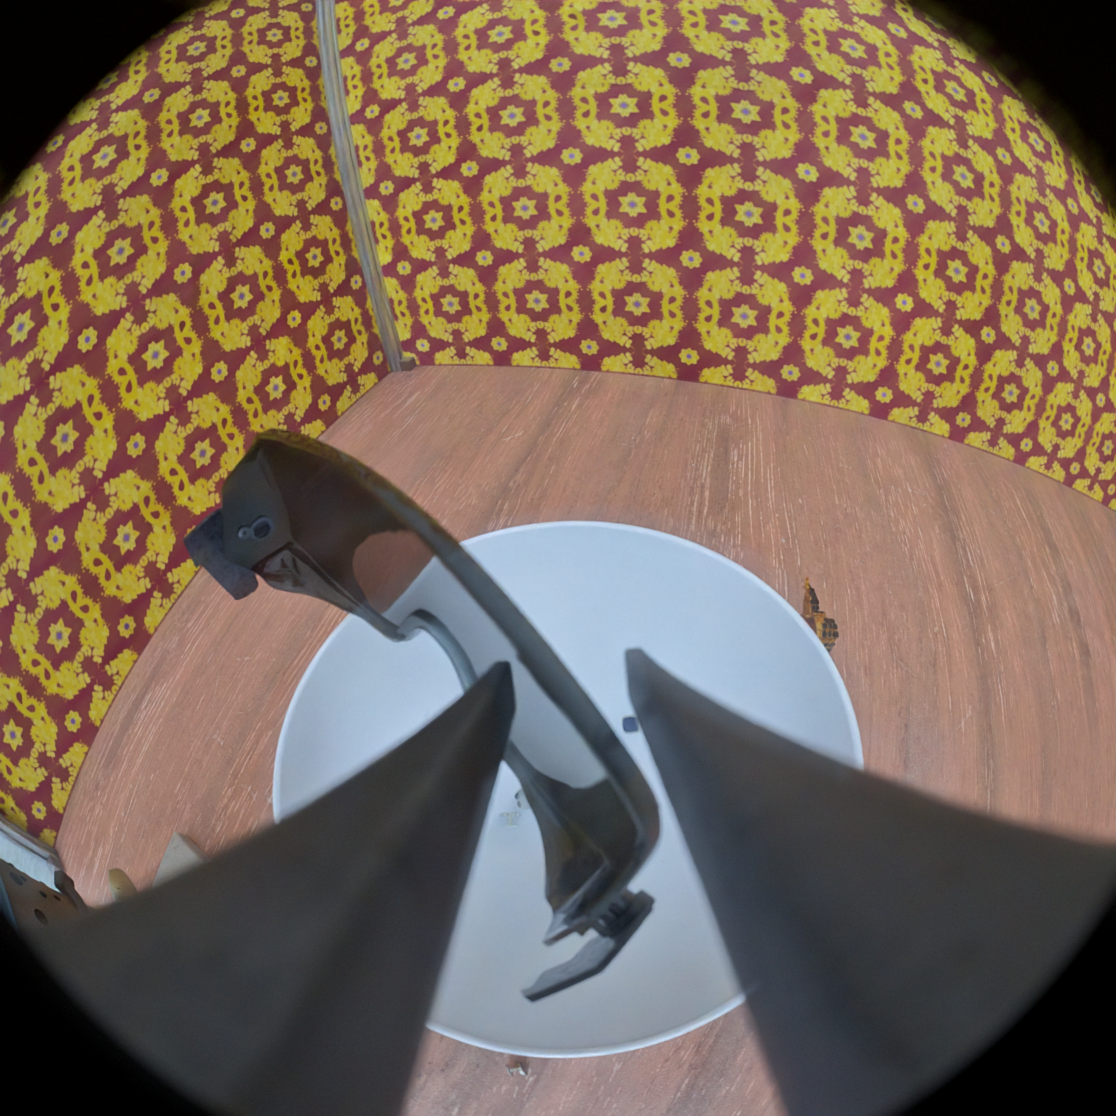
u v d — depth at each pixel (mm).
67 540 257
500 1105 118
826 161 299
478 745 59
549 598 272
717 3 180
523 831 237
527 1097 123
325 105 350
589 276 506
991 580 314
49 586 239
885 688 274
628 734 261
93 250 188
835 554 360
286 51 229
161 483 362
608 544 251
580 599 271
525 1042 97
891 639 299
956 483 404
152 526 359
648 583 256
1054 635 256
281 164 350
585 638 273
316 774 190
